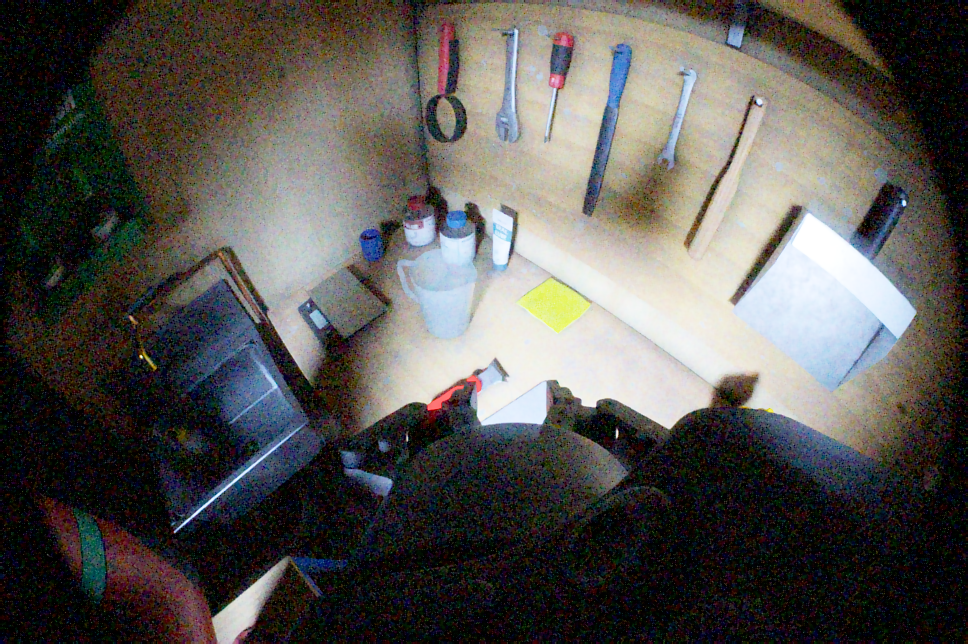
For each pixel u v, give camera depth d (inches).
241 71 17.28
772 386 20.67
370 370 27.43
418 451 6.20
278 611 16.72
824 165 10.76
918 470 10.04
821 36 6.70
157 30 9.70
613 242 25.83
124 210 15.50
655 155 18.81
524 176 28.35
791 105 10.41
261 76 18.82
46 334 12.34
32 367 11.30
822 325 14.42
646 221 22.43
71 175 9.34
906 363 10.23
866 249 9.72
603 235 26.16
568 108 21.06
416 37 25.85
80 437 49.20
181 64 13.12
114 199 14.31
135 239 15.53
